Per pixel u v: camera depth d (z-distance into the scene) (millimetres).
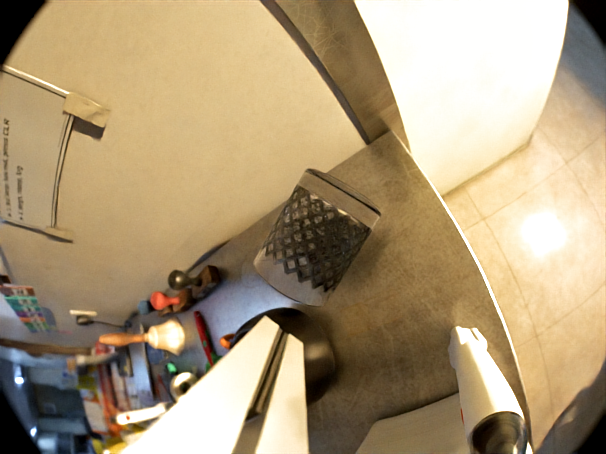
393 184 219
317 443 192
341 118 207
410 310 185
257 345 57
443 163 693
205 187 230
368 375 189
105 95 103
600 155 478
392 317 192
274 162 234
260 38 119
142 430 686
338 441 182
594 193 510
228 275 326
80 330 560
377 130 234
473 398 57
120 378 565
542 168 703
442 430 102
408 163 215
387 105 204
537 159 721
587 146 535
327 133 220
